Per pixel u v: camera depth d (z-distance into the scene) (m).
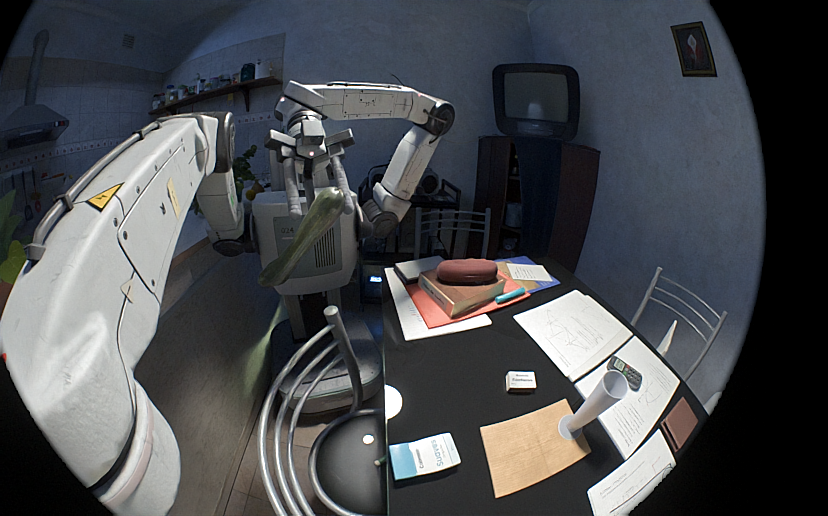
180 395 0.325
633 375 0.138
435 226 1.836
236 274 0.752
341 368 0.794
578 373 0.231
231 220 0.462
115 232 0.057
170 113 1.558
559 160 0.926
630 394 0.115
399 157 0.653
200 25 1.310
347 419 0.447
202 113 0.269
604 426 0.101
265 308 0.968
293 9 1.337
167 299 0.392
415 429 0.233
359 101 0.439
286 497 0.101
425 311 0.489
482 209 1.594
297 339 0.917
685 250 0.282
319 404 0.683
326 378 0.737
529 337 0.381
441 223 1.828
